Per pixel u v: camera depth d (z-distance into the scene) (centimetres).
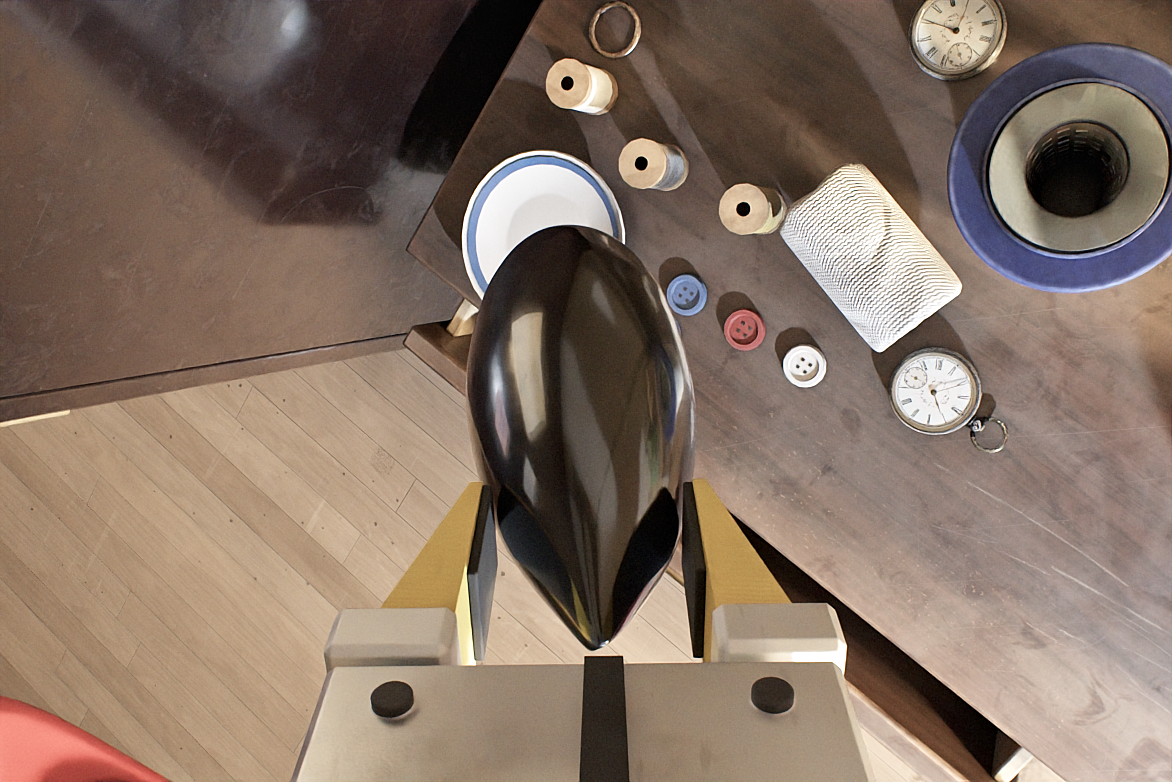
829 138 57.8
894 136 56.5
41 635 214.4
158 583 198.8
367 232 74.7
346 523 178.7
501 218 65.9
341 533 179.4
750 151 59.7
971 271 55.9
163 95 51.3
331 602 182.5
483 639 20.3
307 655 186.5
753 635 16.6
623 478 21.4
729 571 19.0
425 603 18.2
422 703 15.1
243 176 60.0
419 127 71.3
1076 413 54.9
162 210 56.5
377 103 65.7
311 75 59.1
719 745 14.2
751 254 60.6
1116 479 54.6
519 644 168.2
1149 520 54.2
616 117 62.6
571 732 14.5
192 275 62.1
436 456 169.3
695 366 62.9
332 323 79.2
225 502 189.0
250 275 66.8
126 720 207.9
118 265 56.6
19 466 209.6
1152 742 55.7
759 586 18.5
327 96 61.4
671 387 23.8
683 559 22.5
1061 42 52.6
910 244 52.4
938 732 65.1
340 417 175.9
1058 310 54.5
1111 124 30.6
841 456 60.2
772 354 60.9
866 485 59.8
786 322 60.3
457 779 13.8
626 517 21.1
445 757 14.1
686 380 24.8
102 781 6.9
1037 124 31.4
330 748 14.3
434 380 167.3
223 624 193.6
